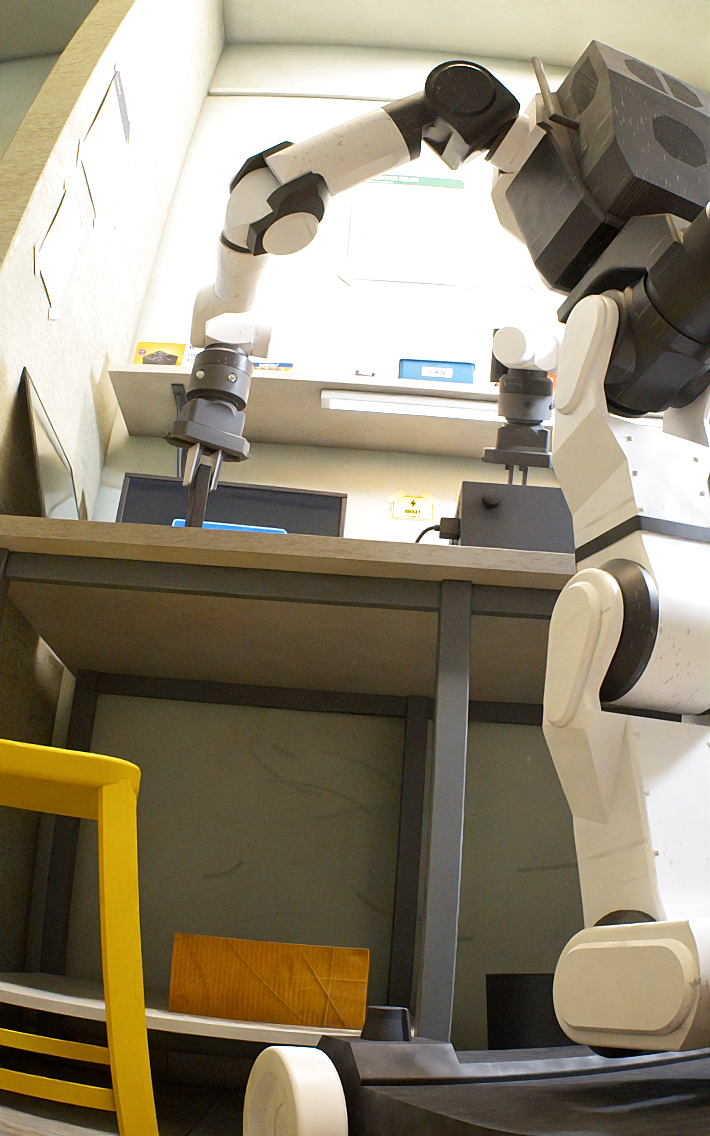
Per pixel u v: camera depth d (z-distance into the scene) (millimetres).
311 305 2301
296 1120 739
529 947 1708
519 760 1860
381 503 2082
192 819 1790
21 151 1471
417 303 2315
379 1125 724
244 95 2656
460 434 2046
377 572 1286
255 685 1835
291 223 1160
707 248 870
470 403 1912
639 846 790
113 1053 663
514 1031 1300
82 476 1930
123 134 1856
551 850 1787
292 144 1160
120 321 2091
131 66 1808
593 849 854
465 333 2282
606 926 741
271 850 1772
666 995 626
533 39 2696
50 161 1465
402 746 1865
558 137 1093
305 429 2068
